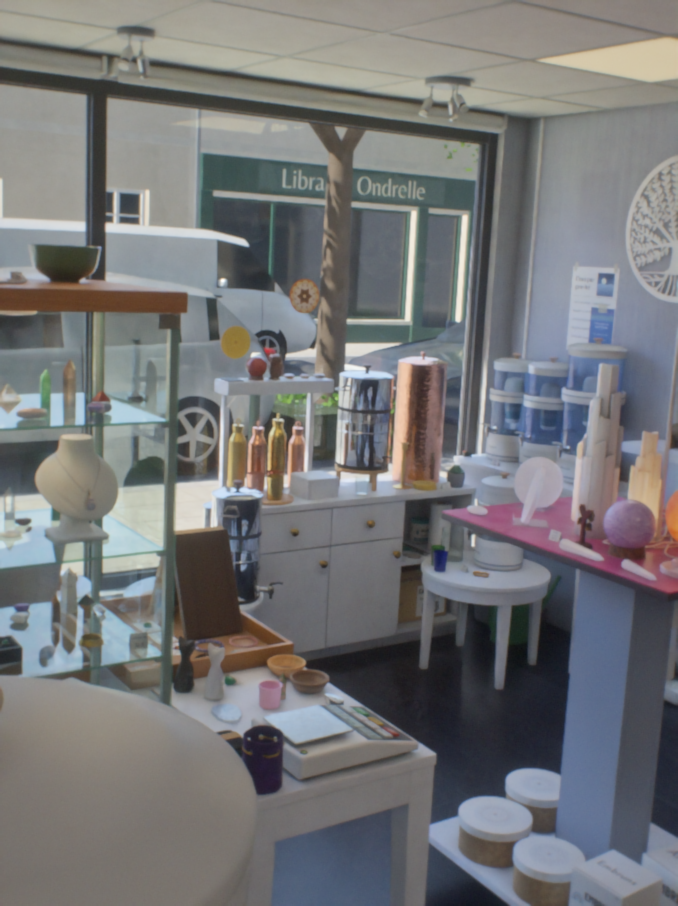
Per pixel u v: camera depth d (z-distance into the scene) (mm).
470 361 5312
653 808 3491
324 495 4509
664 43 3295
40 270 1815
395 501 4662
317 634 4554
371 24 3231
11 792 346
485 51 3559
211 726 2113
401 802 2021
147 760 377
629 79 3937
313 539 4456
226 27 3380
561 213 5008
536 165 5127
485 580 4403
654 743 2804
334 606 4576
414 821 2047
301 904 2883
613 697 2736
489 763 3747
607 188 4766
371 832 3260
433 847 3195
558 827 2932
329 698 2231
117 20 3358
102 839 327
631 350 4704
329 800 1926
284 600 4432
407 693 4314
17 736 384
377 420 4632
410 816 2039
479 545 4578
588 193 4861
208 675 2244
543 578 4471
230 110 4375
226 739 2014
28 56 3816
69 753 375
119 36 3475
